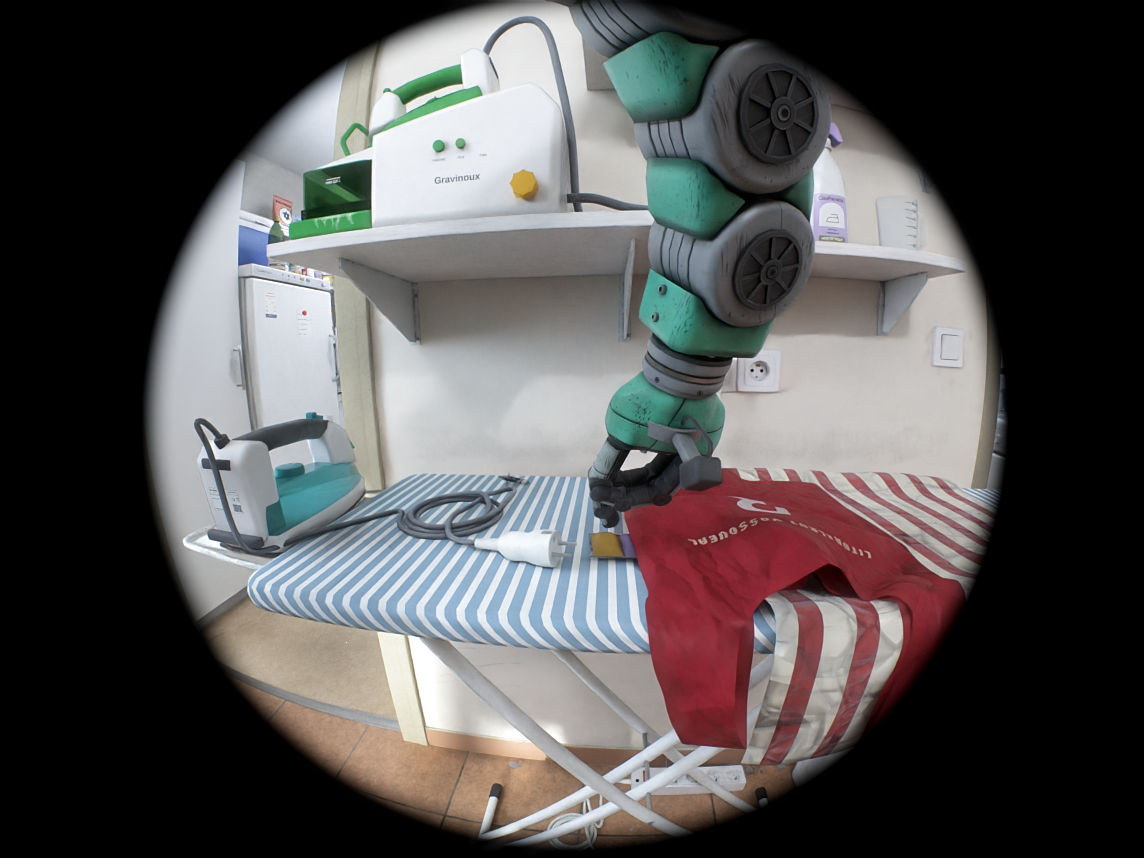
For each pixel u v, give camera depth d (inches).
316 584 12.80
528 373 29.42
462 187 17.88
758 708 18.31
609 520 13.87
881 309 26.02
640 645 11.05
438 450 31.22
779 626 10.22
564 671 34.07
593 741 35.49
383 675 47.12
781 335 27.26
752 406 28.36
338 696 42.64
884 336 26.49
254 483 14.57
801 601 10.93
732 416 28.63
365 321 29.28
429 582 13.36
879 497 20.31
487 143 17.40
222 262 53.57
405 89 20.70
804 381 27.68
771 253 7.27
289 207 83.42
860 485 21.81
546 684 34.54
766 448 28.82
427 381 30.26
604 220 16.97
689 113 5.99
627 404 10.78
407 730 37.15
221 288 54.13
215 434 13.99
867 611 10.26
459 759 35.88
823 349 27.13
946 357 25.81
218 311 54.05
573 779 34.05
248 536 14.65
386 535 16.95
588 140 26.00
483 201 17.93
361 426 31.05
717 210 6.85
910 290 22.91
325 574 13.50
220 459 14.05
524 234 18.03
